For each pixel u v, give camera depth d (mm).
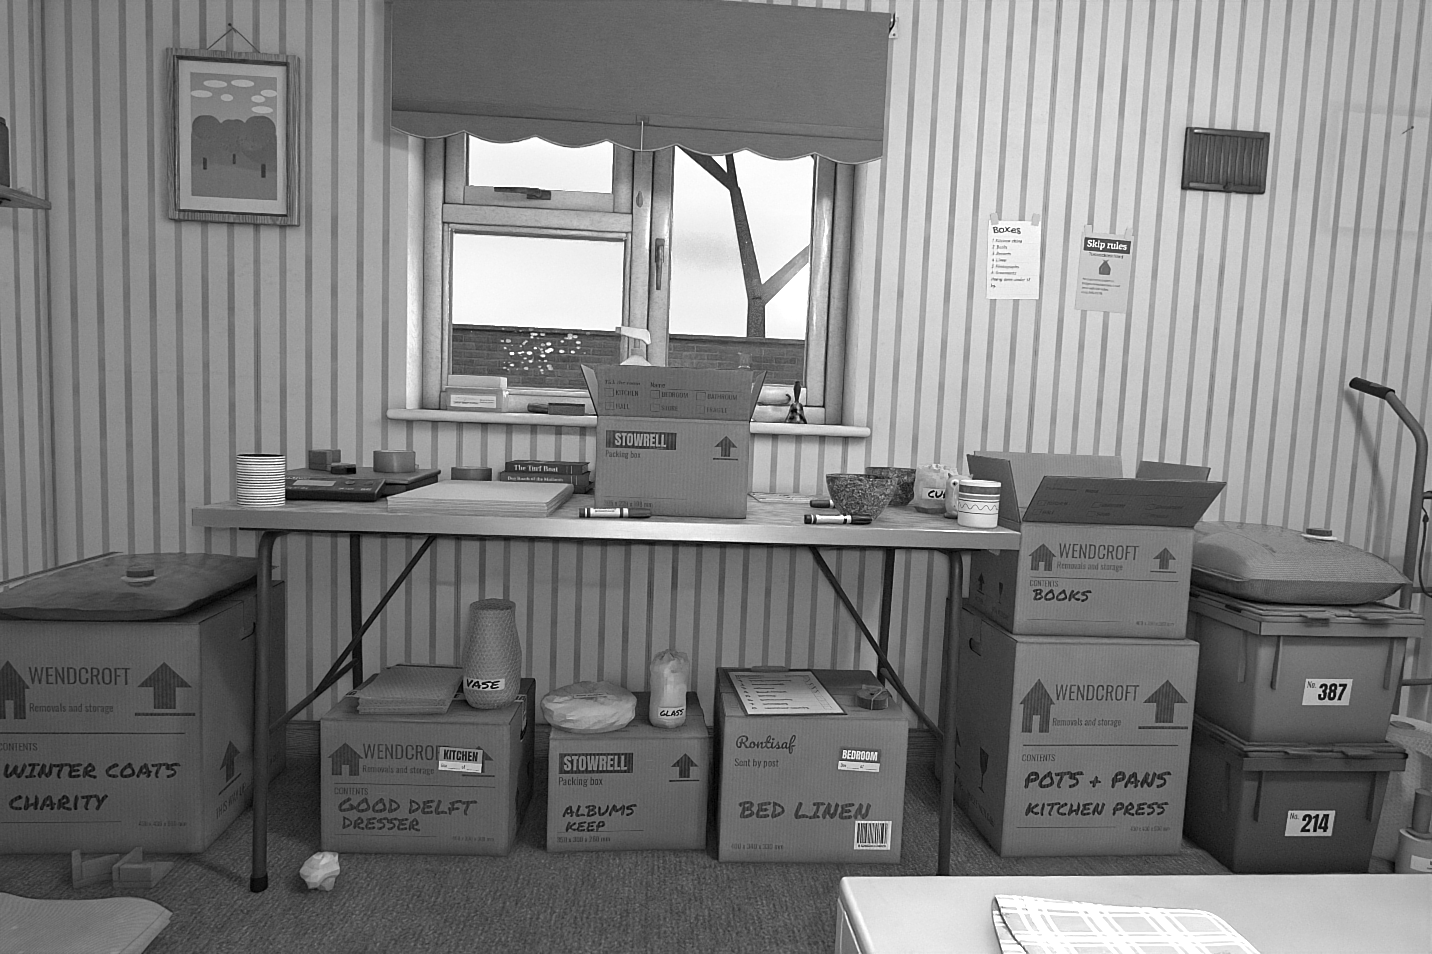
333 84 2100
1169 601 1861
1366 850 1836
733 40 2105
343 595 2214
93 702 1690
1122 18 2221
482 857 1772
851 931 417
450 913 1571
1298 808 1810
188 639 1698
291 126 2083
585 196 2315
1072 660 1824
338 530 1593
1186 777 1873
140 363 2127
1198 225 2285
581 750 1788
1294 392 2346
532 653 2262
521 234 2328
